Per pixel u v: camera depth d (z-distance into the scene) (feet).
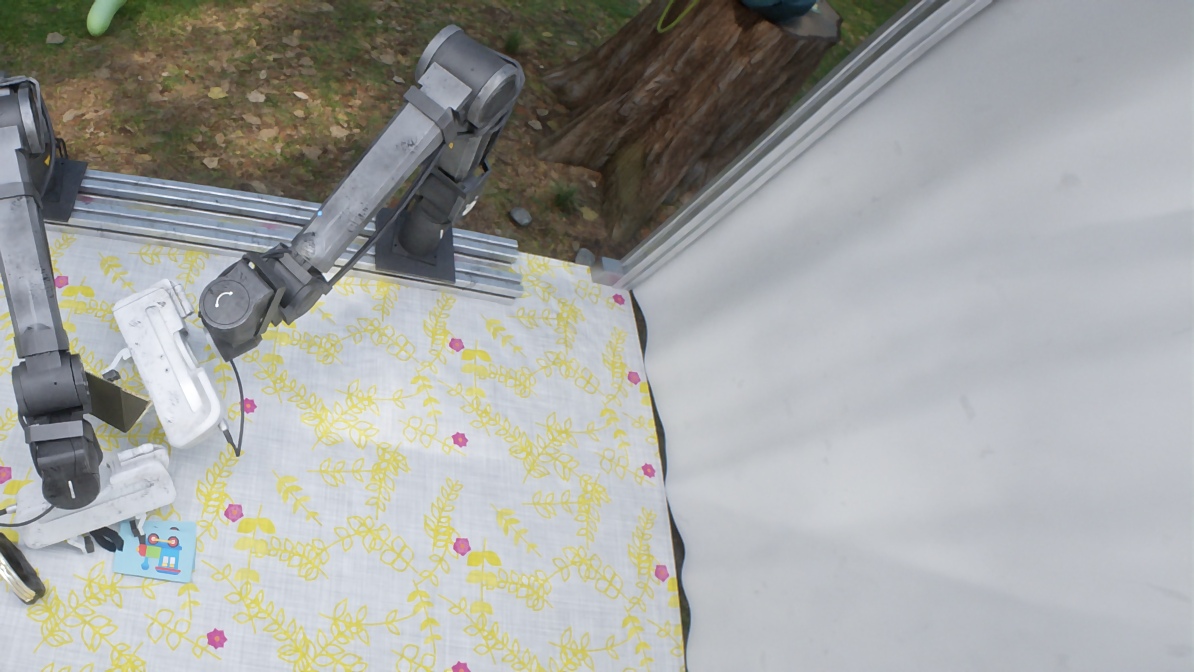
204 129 6.550
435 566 2.369
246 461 2.510
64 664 2.151
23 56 6.953
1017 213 1.254
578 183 6.602
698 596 2.290
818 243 1.886
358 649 2.225
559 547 2.424
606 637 2.277
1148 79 1.087
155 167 6.264
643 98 5.694
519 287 2.807
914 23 1.430
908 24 1.446
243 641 2.218
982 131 1.347
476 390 2.708
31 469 2.446
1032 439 1.189
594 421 2.679
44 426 1.701
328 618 2.268
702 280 2.544
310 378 2.685
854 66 1.640
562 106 7.185
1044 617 1.126
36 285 1.704
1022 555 1.171
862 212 1.708
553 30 7.944
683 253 2.648
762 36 4.531
